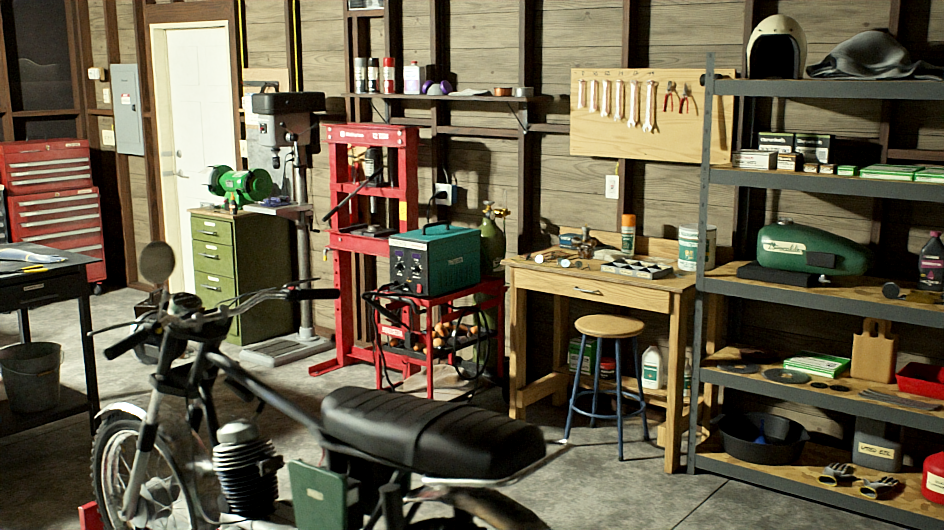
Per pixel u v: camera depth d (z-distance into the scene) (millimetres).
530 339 5213
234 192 6020
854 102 3939
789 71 3854
